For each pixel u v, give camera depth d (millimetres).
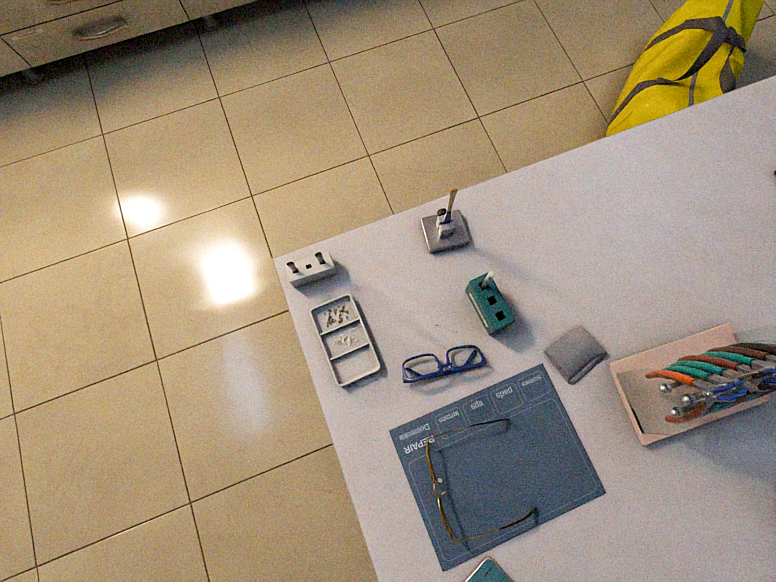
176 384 1420
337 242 740
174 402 1404
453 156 1650
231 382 1421
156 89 1729
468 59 1771
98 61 1765
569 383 677
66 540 1296
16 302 1493
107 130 1678
